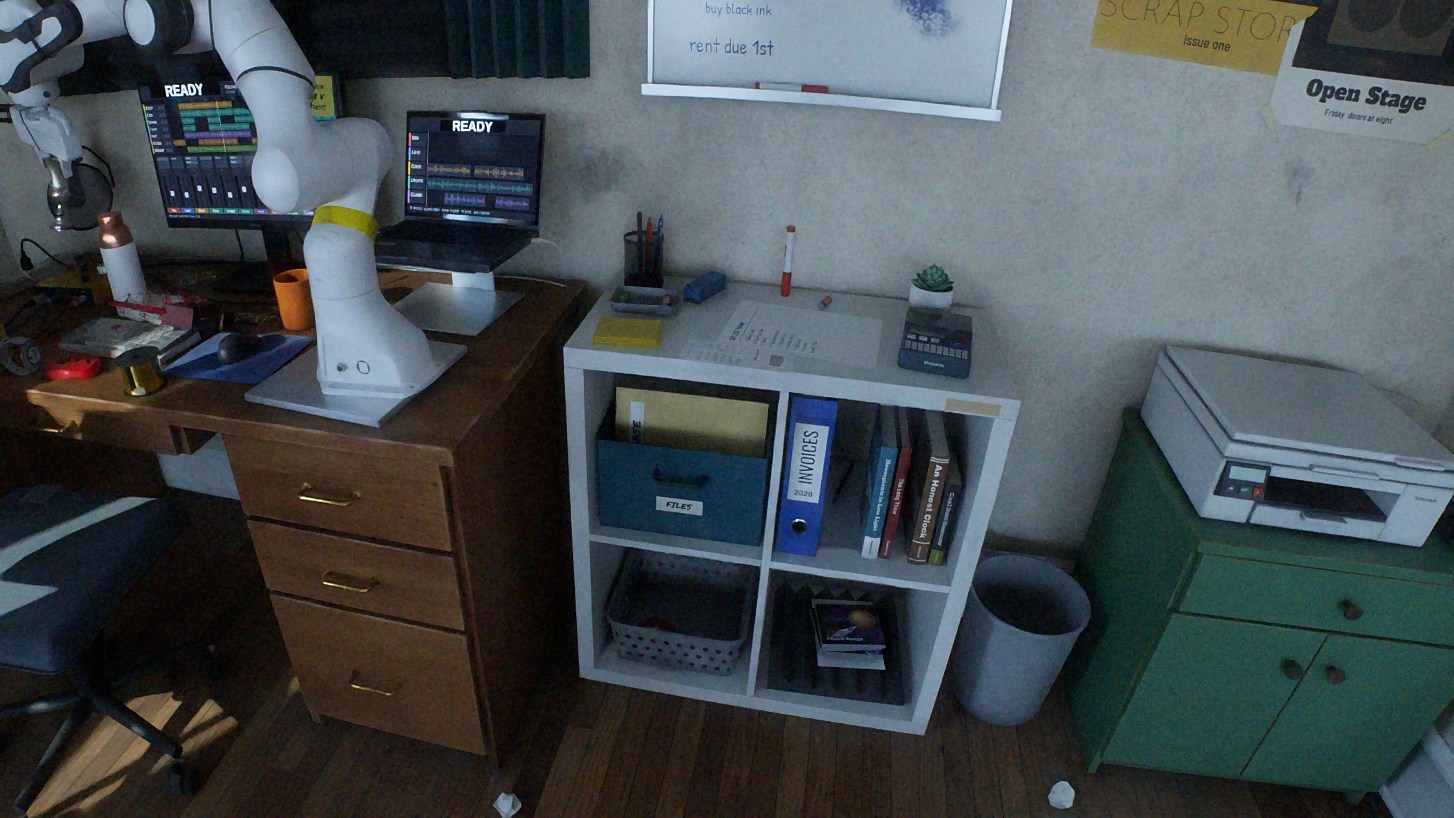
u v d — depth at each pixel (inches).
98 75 67.01
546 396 62.50
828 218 60.71
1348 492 47.27
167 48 41.29
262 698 66.27
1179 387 53.35
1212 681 51.76
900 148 56.79
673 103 59.04
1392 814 54.27
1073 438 64.63
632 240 62.94
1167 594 50.79
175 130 62.62
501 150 59.88
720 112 58.59
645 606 74.94
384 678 57.48
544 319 60.03
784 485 56.31
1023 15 50.19
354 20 59.48
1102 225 55.73
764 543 57.73
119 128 70.67
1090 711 61.13
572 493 59.39
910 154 56.83
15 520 56.16
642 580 77.74
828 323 57.19
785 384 51.04
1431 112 45.87
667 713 66.12
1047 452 65.84
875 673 65.90
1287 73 47.27
